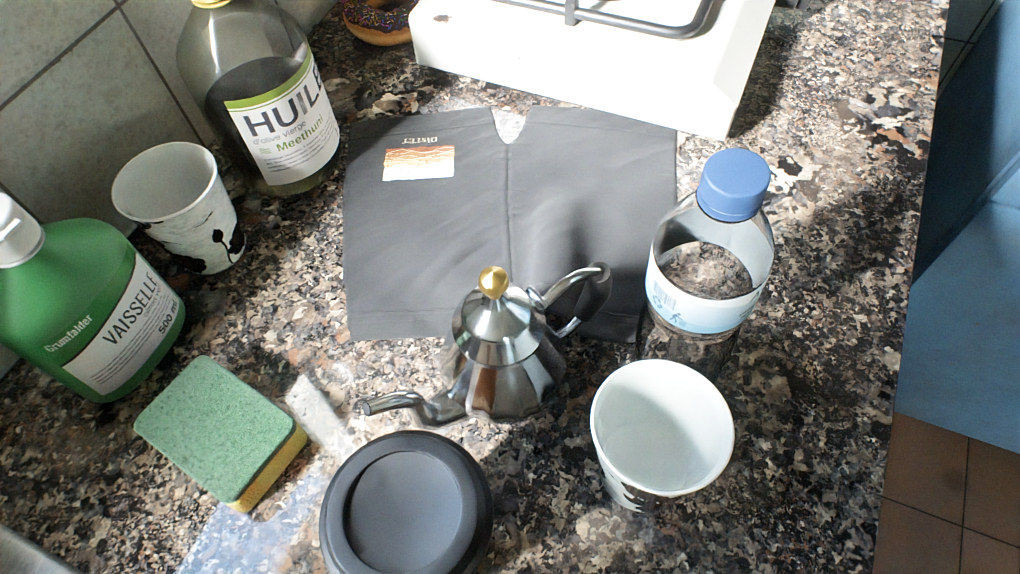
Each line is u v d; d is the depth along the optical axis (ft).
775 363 1.493
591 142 1.889
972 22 3.370
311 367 1.562
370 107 2.040
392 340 1.588
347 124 2.005
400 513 0.999
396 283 1.666
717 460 1.132
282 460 1.397
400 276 1.677
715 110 1.732
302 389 1.532
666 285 1.092
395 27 2.107
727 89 1.711
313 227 1.794
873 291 1.577
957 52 3.518
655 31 1.739
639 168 1.825
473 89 2.054
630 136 1.893
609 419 1.312
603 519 1.332
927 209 3.278
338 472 1.059
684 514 1.328
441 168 1.872
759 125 1.894
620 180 1.806
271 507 1.388
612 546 1.304
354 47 2.204
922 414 3.990
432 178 1.853
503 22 1.871
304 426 1.482
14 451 1.493
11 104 1.411
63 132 1.541
